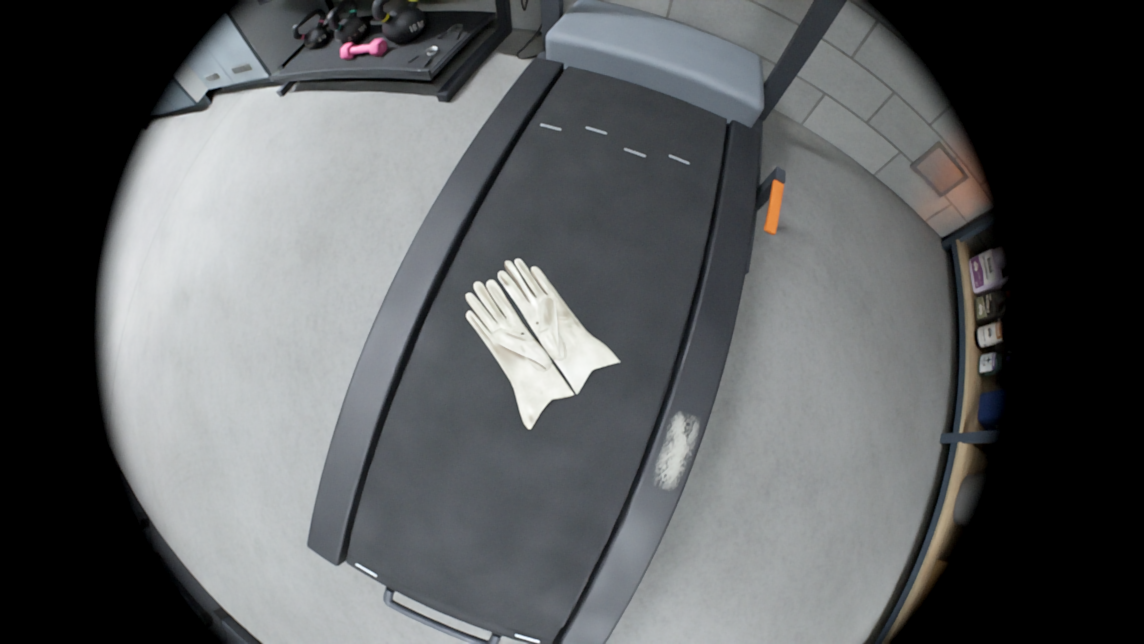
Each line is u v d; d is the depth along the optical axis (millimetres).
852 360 795
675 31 745
